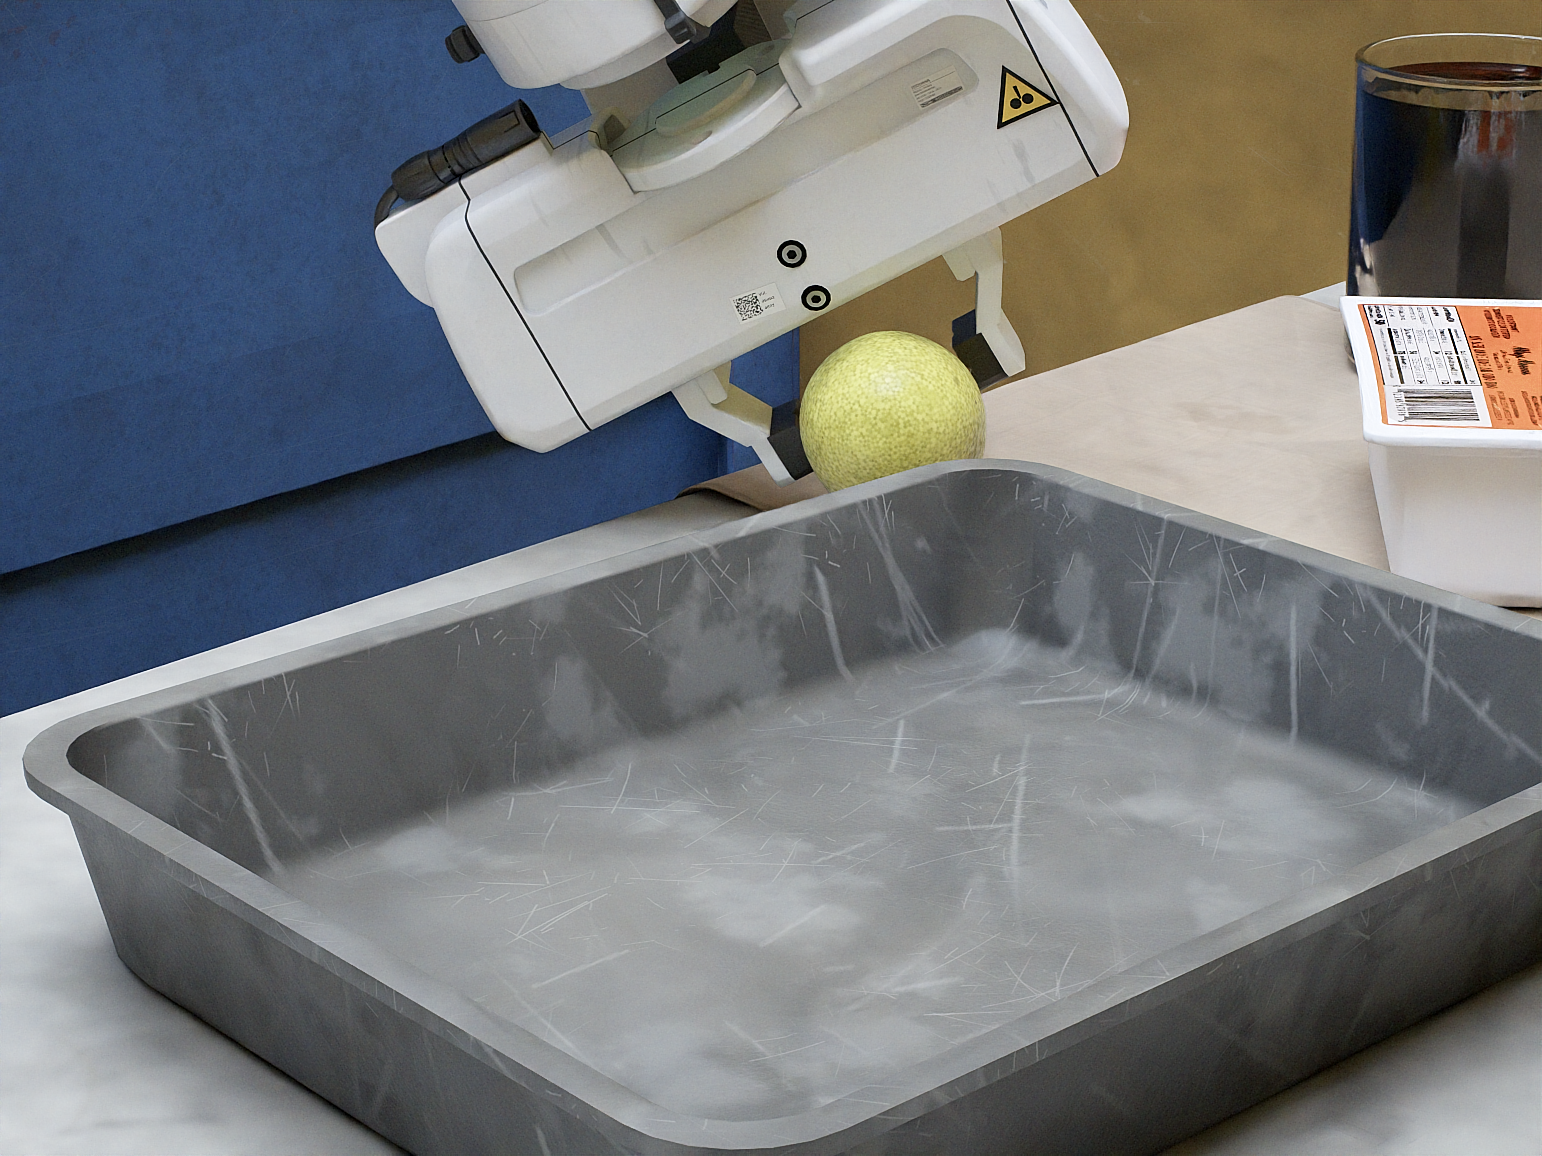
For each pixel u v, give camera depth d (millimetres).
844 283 914
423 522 1801
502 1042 564
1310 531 955
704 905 719
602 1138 556
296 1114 642
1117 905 717
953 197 900
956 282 1802
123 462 1636
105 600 1659
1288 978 623
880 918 712
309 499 1739
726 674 810
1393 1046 664
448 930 708
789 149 898
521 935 705
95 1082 654
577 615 778
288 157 1664
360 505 1766
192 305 1643
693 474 1947
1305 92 1607
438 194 922
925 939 702
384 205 926
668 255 913
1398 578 776
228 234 1649
